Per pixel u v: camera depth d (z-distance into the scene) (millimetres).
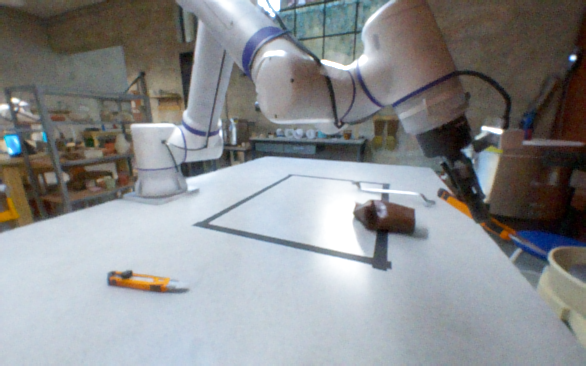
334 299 416
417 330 354
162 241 614
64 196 1686
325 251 568
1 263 518
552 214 1757
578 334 710
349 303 407
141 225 707
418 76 332
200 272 489
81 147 2355
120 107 2379
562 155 1584
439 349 325
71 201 1744
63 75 5434
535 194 1723
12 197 1827
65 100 5510
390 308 396
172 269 498
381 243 605
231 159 4031
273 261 527
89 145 2437
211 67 784
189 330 354
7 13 4565
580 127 2045
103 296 422
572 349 325
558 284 812
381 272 490
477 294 428
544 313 386
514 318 376
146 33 4095
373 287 446
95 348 325
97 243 603
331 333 349
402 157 2989
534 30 2275
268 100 338
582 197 1788
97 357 313
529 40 2304
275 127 3571
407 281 463
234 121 3250
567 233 2002
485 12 2378
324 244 600
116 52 6427
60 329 355
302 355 316
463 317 378
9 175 1802
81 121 1755
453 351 322
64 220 741
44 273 485
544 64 2305
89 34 4641
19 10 4664
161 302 408
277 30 368
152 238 629
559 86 2301
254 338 341
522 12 2280
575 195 1803
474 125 2630
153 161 888
